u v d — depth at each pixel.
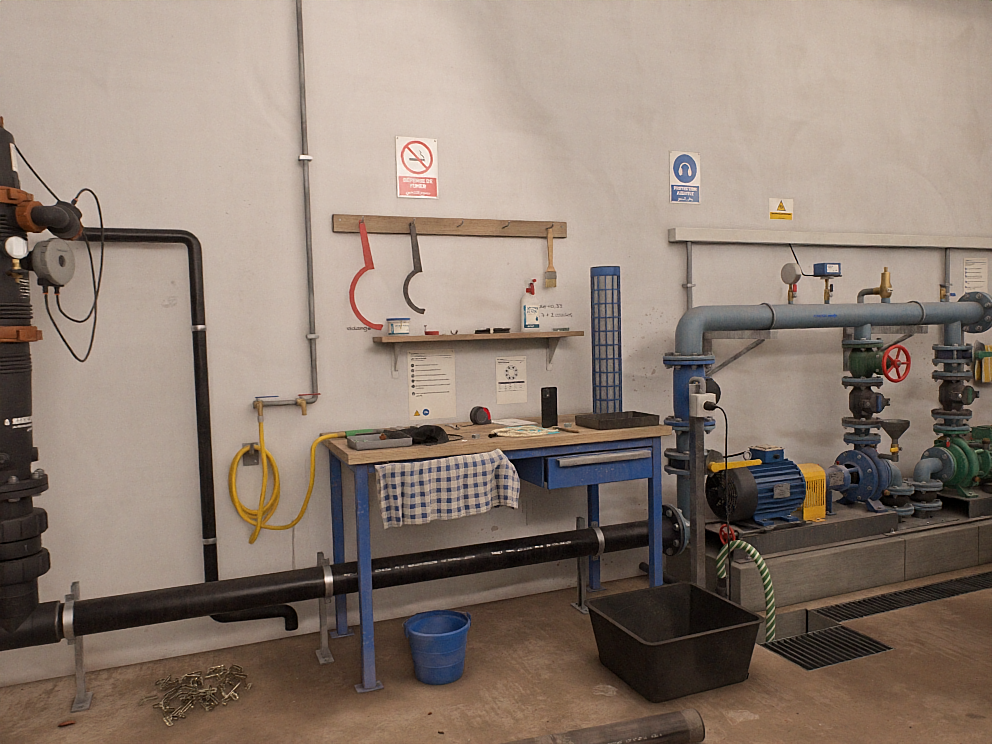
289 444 2.982
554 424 2.992
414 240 3.077
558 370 3.424
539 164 3.339
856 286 4.095
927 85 4.228
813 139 3.931
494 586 3.352
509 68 3.263
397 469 2.460
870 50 4.053
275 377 2.949
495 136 3.253
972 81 4.364
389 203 3.089
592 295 3.172
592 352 3.216
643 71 3.520
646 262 3.576
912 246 4.183
